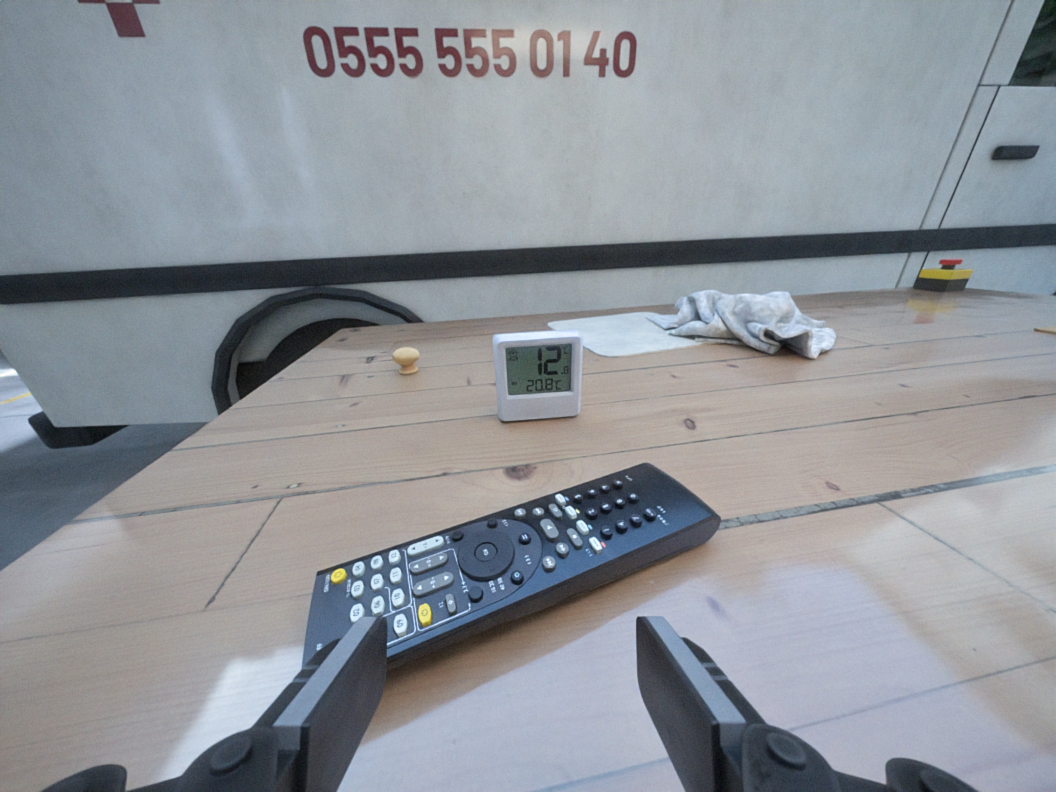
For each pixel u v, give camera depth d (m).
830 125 1.080
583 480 0.257
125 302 1.030
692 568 0.186
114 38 0.800
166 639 0.163
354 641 0.082
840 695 0.132
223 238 0.995
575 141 1.009
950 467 0.252
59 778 0.120
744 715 0.066
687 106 1.008
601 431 0.321
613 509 0.192
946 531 0.200
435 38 0.874
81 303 1.016
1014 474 0.242
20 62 0.795
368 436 0.331
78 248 0.959
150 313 1.051
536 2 0.871
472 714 0.132
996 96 1.107
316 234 1.022
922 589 0.169
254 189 0.956
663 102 0.997
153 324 1.065
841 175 1.148
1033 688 0.131
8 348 1.039
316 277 1.059
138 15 0.790
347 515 0.234
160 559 0.206
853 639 0.150
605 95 0.972
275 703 0.068
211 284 1.030
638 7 0.901
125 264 0.990
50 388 1.103
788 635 0.153
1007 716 0.124
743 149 1.076
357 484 0.264
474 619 0.141
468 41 0.885
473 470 0.274
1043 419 0.306
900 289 0.947
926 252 1.309
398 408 0.386
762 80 1.005
